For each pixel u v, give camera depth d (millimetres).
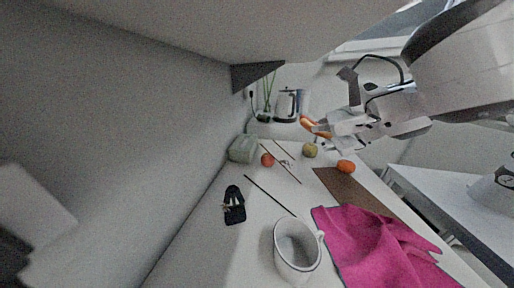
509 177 389
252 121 903
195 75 345
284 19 171
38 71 122
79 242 157
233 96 636
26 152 119
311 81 1067
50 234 115
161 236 275
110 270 190
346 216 330
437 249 248
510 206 389
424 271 236
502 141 624
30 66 118
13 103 112
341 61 959
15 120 113
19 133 115
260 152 663
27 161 120
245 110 882
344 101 1063
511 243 329
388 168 651
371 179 458
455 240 672
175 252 279
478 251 341
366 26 205
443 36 175
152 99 233
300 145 718
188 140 336
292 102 732
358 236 280
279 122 846
